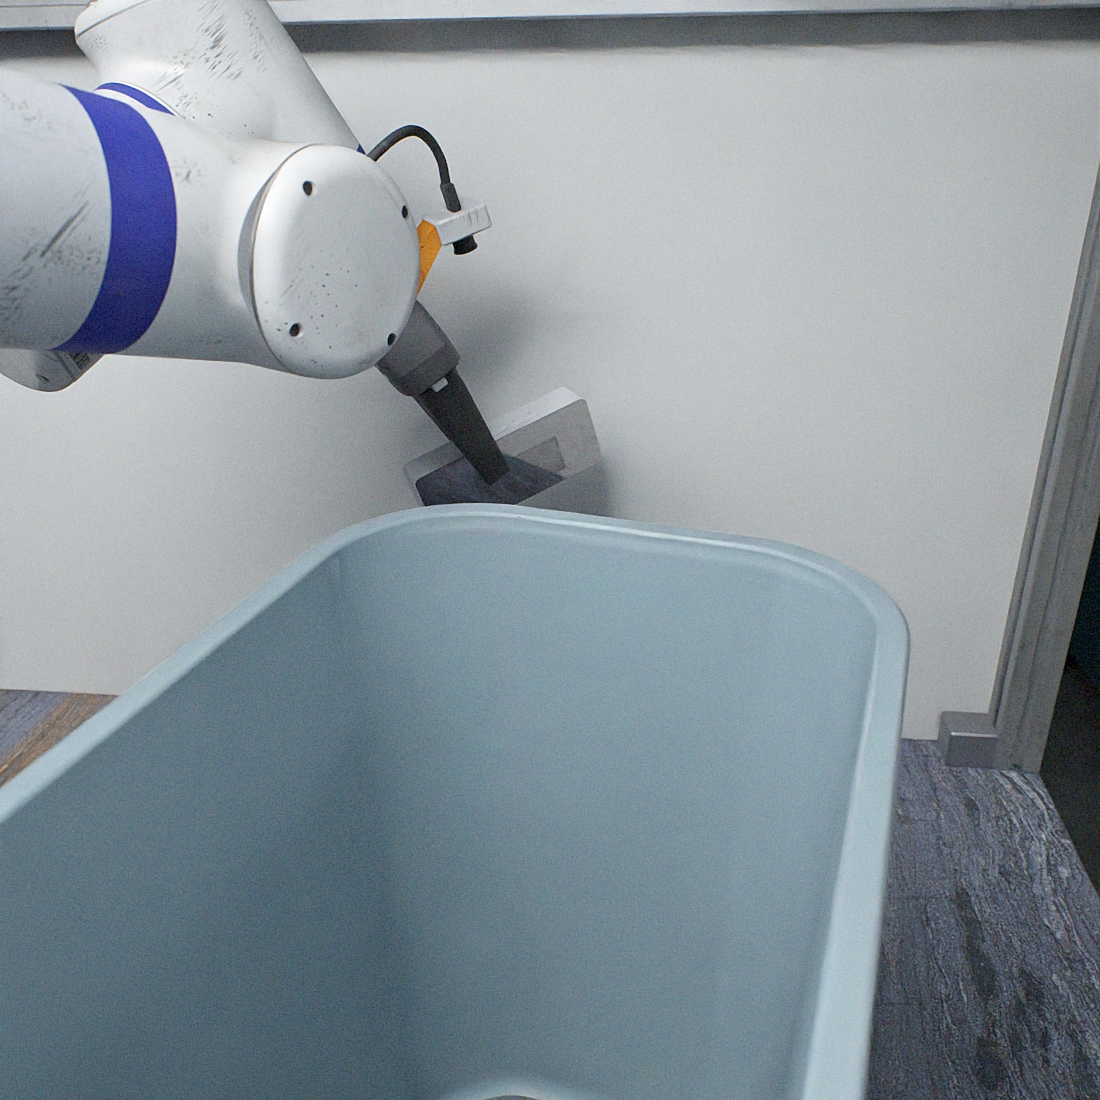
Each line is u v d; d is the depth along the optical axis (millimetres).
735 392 831
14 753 960
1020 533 855
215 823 401
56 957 331
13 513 962
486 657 528
